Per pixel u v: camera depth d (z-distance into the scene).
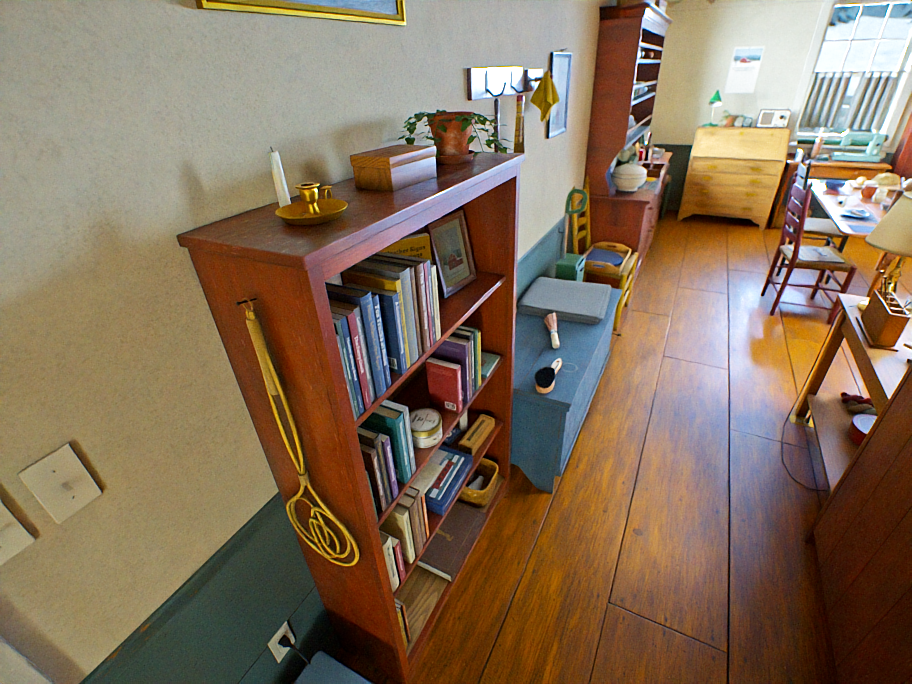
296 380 0.809
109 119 0.628
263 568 1.114
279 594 1.191
